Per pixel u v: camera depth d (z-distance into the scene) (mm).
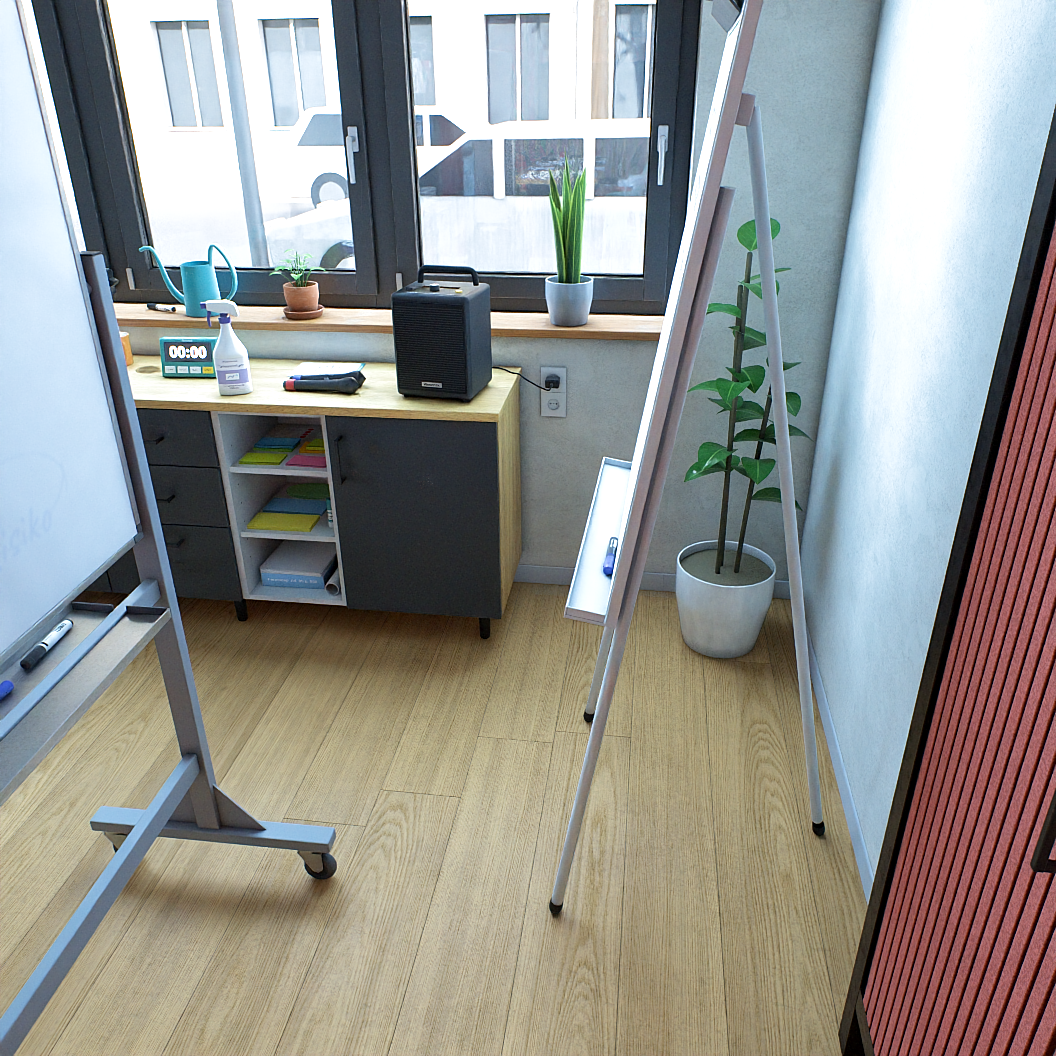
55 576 1387
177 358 2732
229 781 2292
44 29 2755
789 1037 1665
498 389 2622
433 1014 1713
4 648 1281
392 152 2773
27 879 2014
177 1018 1710
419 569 2708
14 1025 1338
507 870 2025
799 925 1886
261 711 2547
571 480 2991
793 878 1997
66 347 1386
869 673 2035
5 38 1223
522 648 2818
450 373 2470
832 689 2399
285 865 2043
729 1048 1648
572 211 2629
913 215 1885
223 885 1994
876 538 2039
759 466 2482
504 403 2523
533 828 2138
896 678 1827
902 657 1794
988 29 1506
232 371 2562
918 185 1861
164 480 2694
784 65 2366
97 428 1476
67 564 1415
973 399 1482
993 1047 986
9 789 1180
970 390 1498
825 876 2001
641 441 1643
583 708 2546
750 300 2648
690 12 2514
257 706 2567
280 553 2969
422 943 1855
